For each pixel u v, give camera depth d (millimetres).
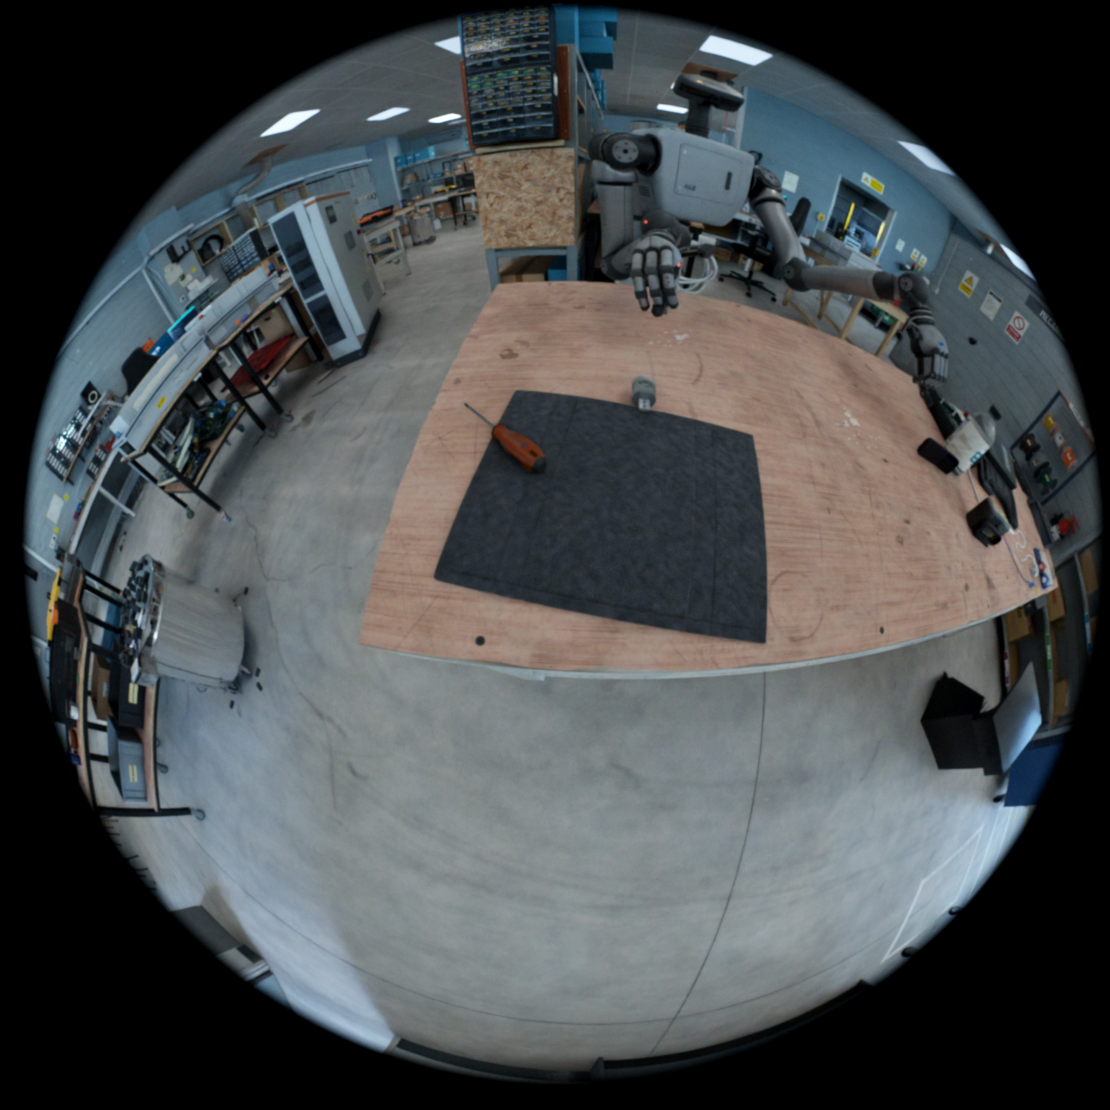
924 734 722
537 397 376
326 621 1072
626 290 545
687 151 331
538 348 434
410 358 1807
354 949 388
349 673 989
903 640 234
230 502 1370
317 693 945
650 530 295
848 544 289
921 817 502
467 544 293
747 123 1085
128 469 1425
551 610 270
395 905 575
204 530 1289
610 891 655
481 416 345
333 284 1295
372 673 994
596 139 336
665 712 940
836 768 767
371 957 383
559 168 875
